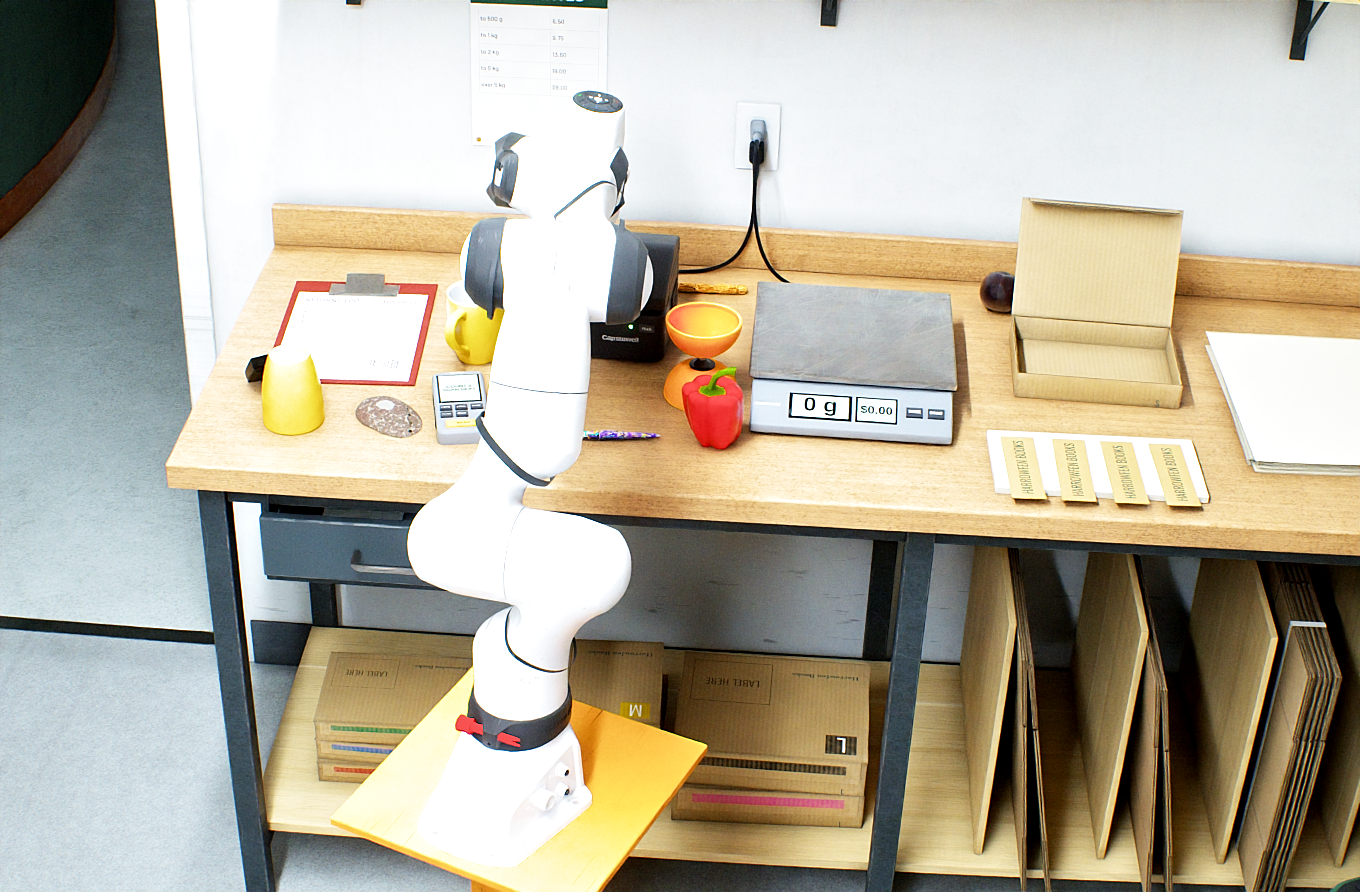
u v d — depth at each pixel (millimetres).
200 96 3345
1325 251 3383
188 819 3565
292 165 3403
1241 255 3396
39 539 4261
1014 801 3376
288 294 3296
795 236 3385
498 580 2322
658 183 3388
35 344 4951
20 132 5465
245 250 3489
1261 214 3355
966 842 3357
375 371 3091
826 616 3822
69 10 5746
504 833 2416
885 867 3237
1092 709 3474
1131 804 3398
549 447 2299
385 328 3203
